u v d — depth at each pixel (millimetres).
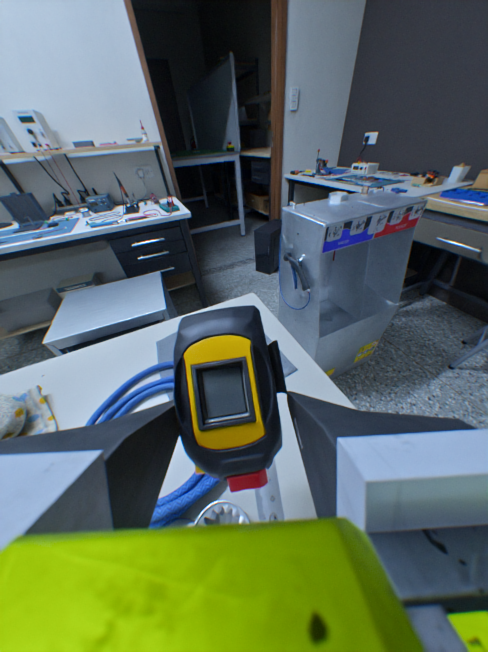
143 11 3053
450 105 1182
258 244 1861
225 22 2744
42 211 1119
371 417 59
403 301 1584
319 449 57
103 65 1070
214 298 1765
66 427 247
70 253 1482
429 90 1239
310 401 81
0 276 1389
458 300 1463
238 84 2951
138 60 1109
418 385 1071
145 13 3070
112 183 1359
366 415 61
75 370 310
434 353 1212
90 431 58
